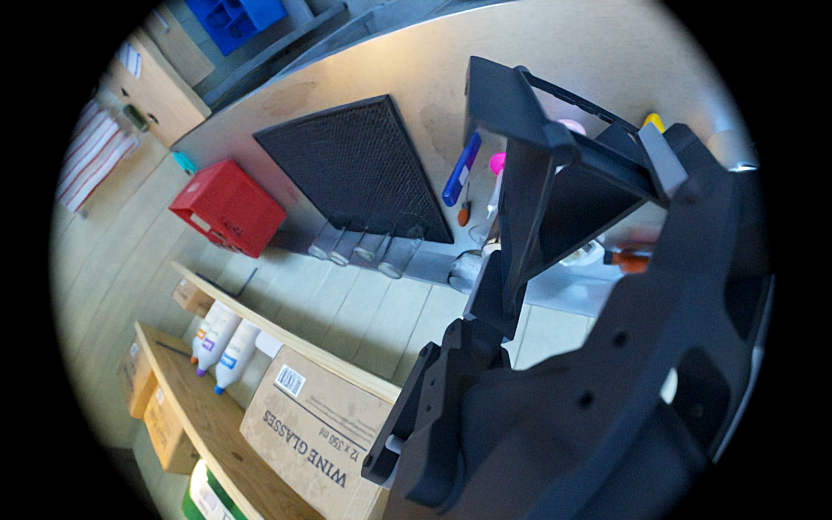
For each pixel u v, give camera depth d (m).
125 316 0.932
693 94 0.214
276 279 1.107
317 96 0.474
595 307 0.578
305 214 0.994
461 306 0.732
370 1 0.968
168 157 1.004
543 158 0.058
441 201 0.615
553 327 0.609
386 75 0.387
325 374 0.464
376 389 0.409
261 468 0.506
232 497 0.377
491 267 0.116
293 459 0.393
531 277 0.103
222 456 0.463
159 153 0.965
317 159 0.638
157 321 1.065
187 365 0.865
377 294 0.861
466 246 0.738
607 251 0.494
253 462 0.513
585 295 0.602
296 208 0.979
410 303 0.798
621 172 0.054
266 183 0.895
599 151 0.057
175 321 1.143
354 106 0.450
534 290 0.660
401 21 0.921
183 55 0.576
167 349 0.878
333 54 0.382
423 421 0.064
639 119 0.280
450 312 0.735
